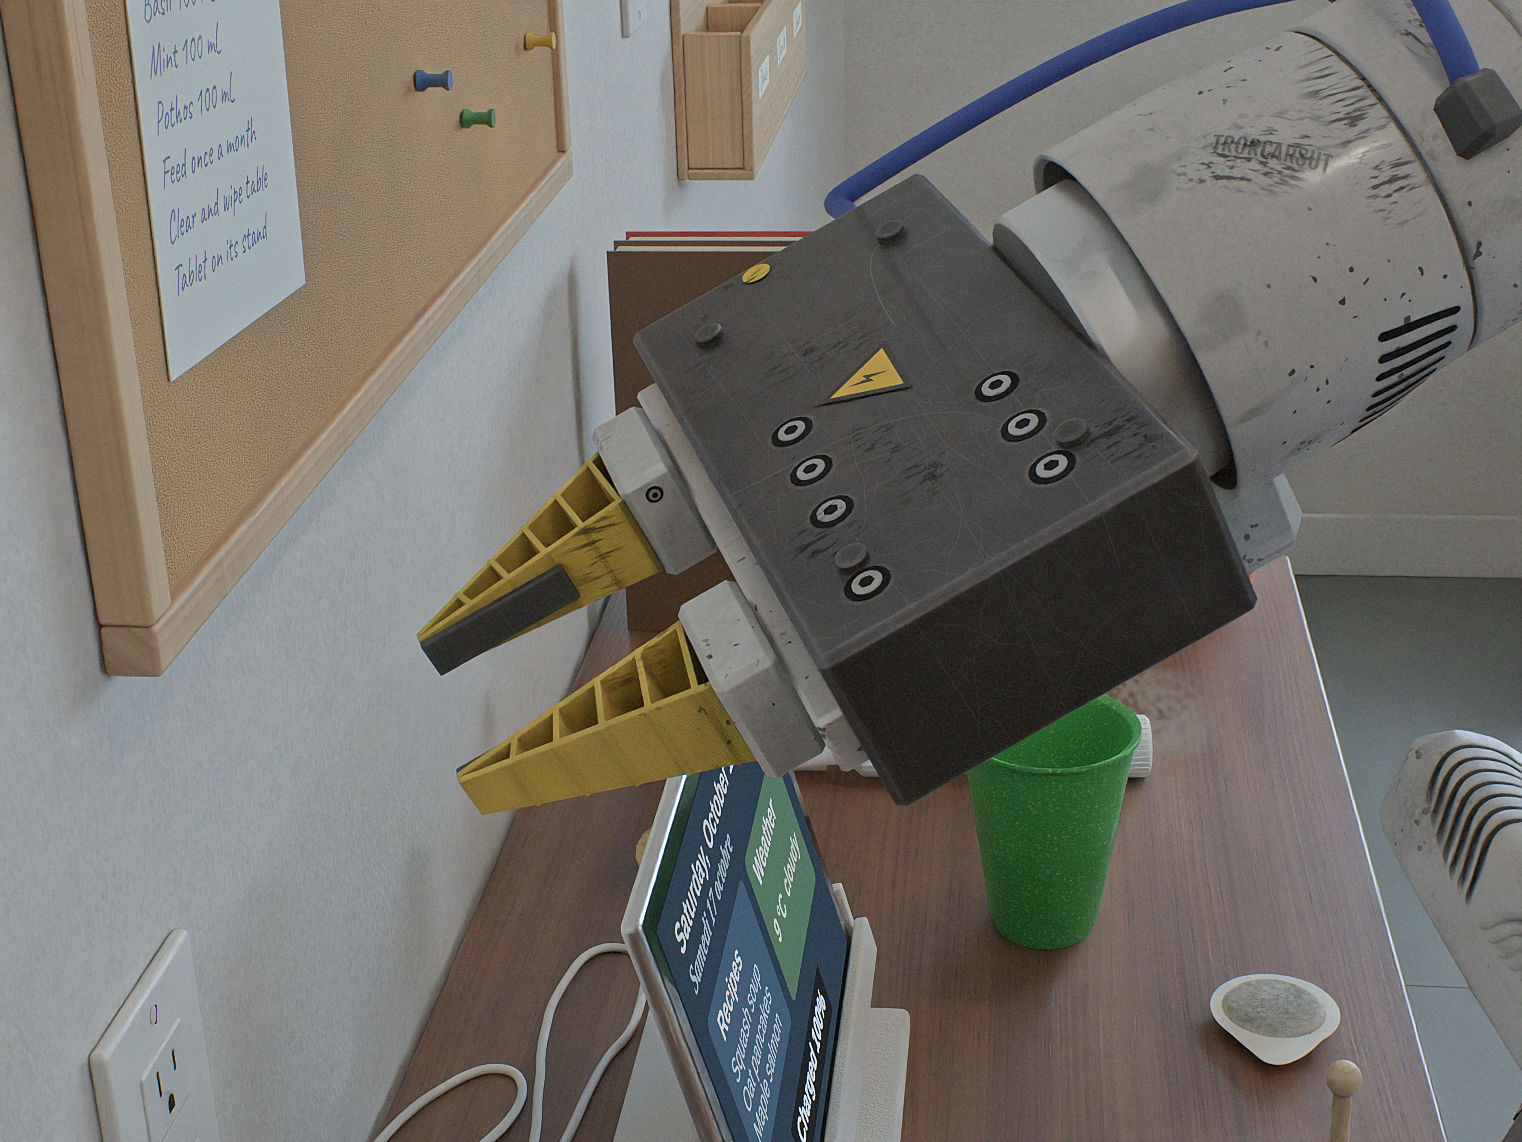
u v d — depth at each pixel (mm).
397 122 889
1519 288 400
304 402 779
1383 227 385
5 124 575
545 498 1242
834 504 386
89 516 622
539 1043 966
